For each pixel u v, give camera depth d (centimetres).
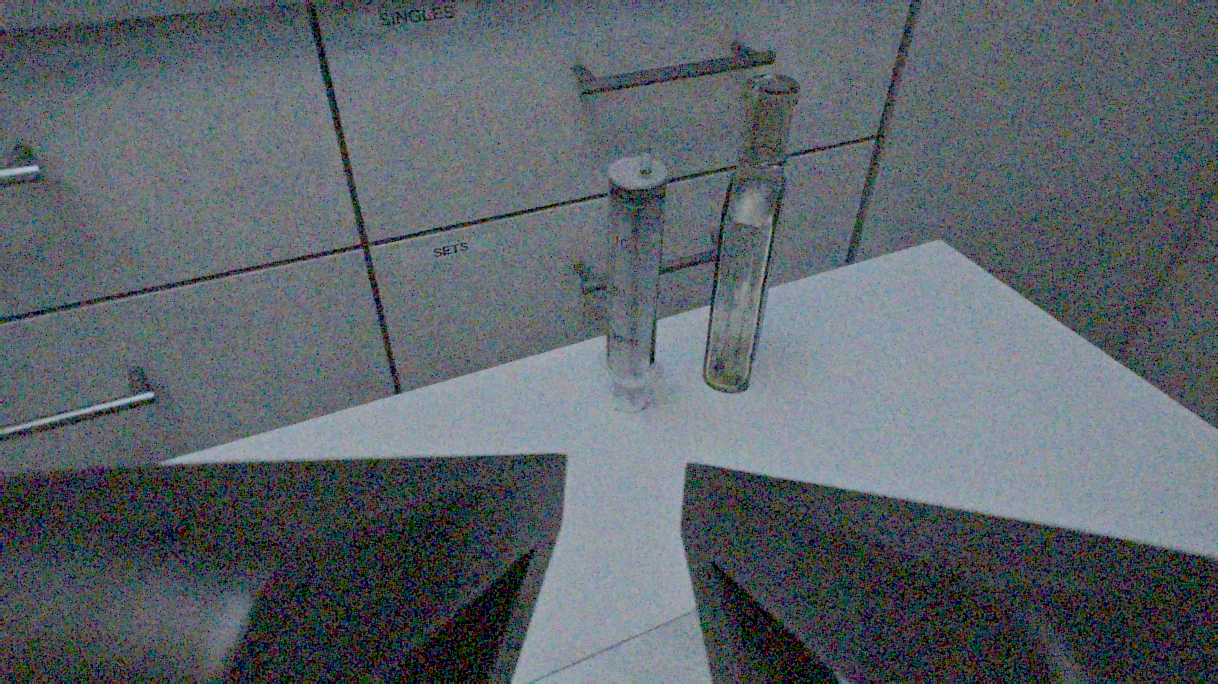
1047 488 34.9
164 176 47.5
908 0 63.1
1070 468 35.8
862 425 37.7
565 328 68.6
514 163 56.8
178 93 45.1
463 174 55.6
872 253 80.3
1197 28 80.6
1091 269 100.8
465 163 55.2
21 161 42.1
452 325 63.2
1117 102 82.4
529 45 52.1
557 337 68.8
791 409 38.4
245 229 51.4
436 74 50.6
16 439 53.5
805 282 46.8
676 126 60.8
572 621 29.5
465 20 49.3
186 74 44.7
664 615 29.8
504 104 53.8
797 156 68.2
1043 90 76.4
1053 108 78.6
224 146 47.9
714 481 8.7
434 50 49.7
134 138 45.6
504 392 39.1
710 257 65.7
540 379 39.8
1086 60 76.4
